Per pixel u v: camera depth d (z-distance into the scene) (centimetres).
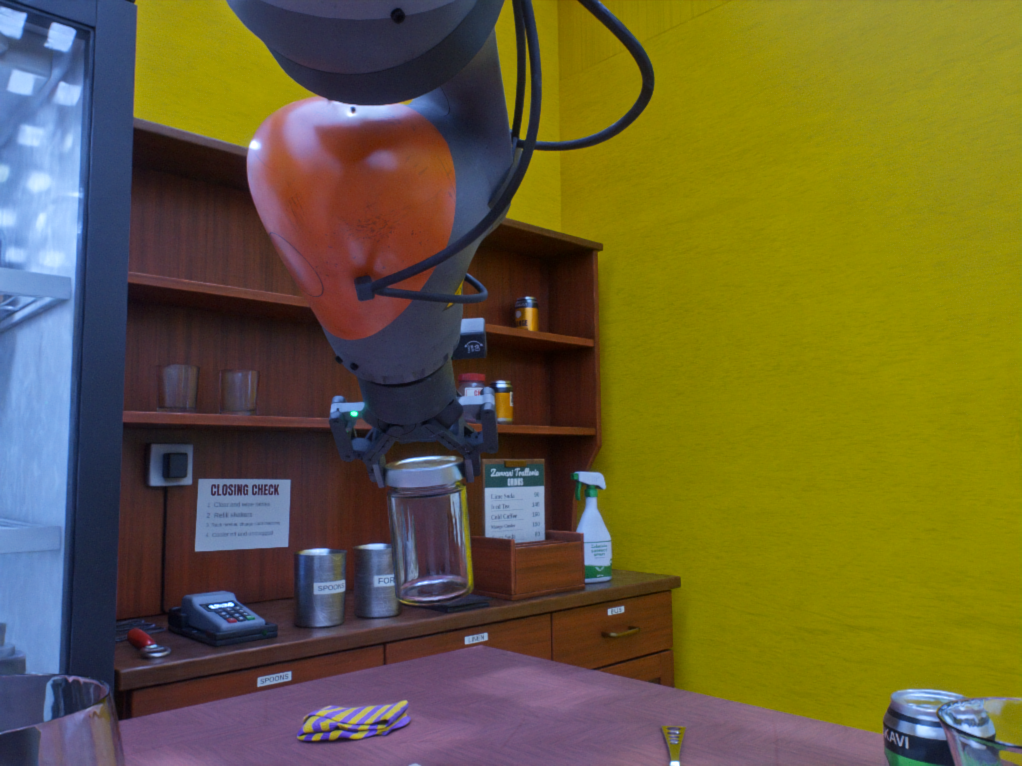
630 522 233.8
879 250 187.3
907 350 181.5
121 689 119.0
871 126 190.3
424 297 51.1
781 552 200.1
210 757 80.4
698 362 220.5
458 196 50.7
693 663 216.1
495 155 53.5
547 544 191.1
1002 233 169.2
